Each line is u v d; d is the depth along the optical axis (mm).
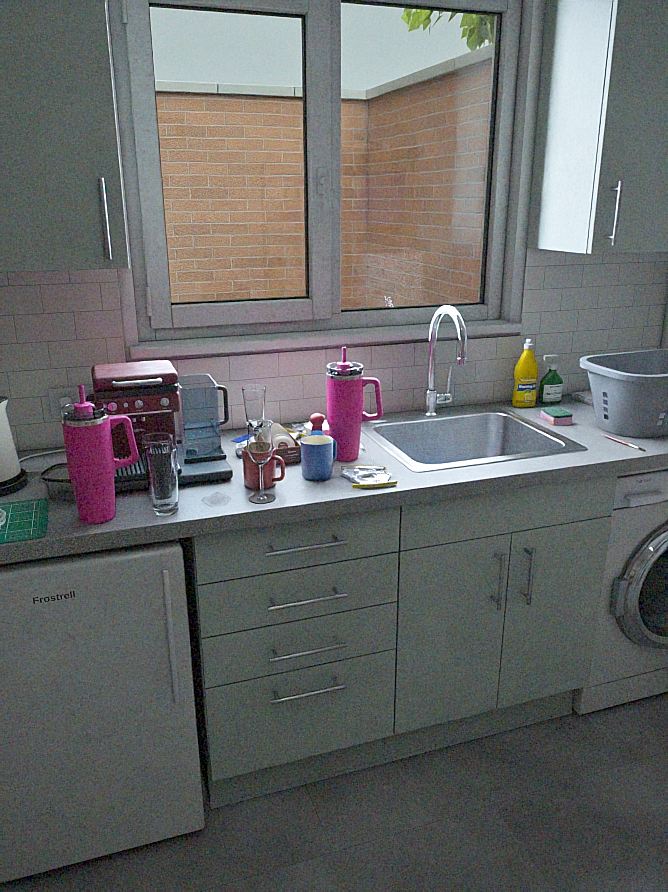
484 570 1934
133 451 1566
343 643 1807
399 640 1913
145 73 1852
